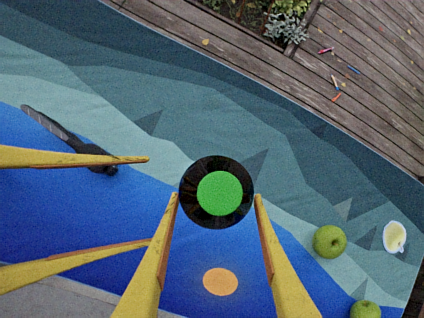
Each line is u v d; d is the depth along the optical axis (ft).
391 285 2.040
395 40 5.699
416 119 5.853
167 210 0.506
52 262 0.457
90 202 1.280
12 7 1.150
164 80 1.425
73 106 1.243
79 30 1.248
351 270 1.888
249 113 1.618
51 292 1.457
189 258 1.481
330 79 4.967
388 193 2.020
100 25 1.285
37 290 1.431
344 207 1.864
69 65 1.233
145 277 0.351
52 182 1.207
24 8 1.166
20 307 1.400
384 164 2.008
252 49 4.387
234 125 1.583
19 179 1.154
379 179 1.987
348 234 1.876
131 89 1.356
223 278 1.551
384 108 5.469
